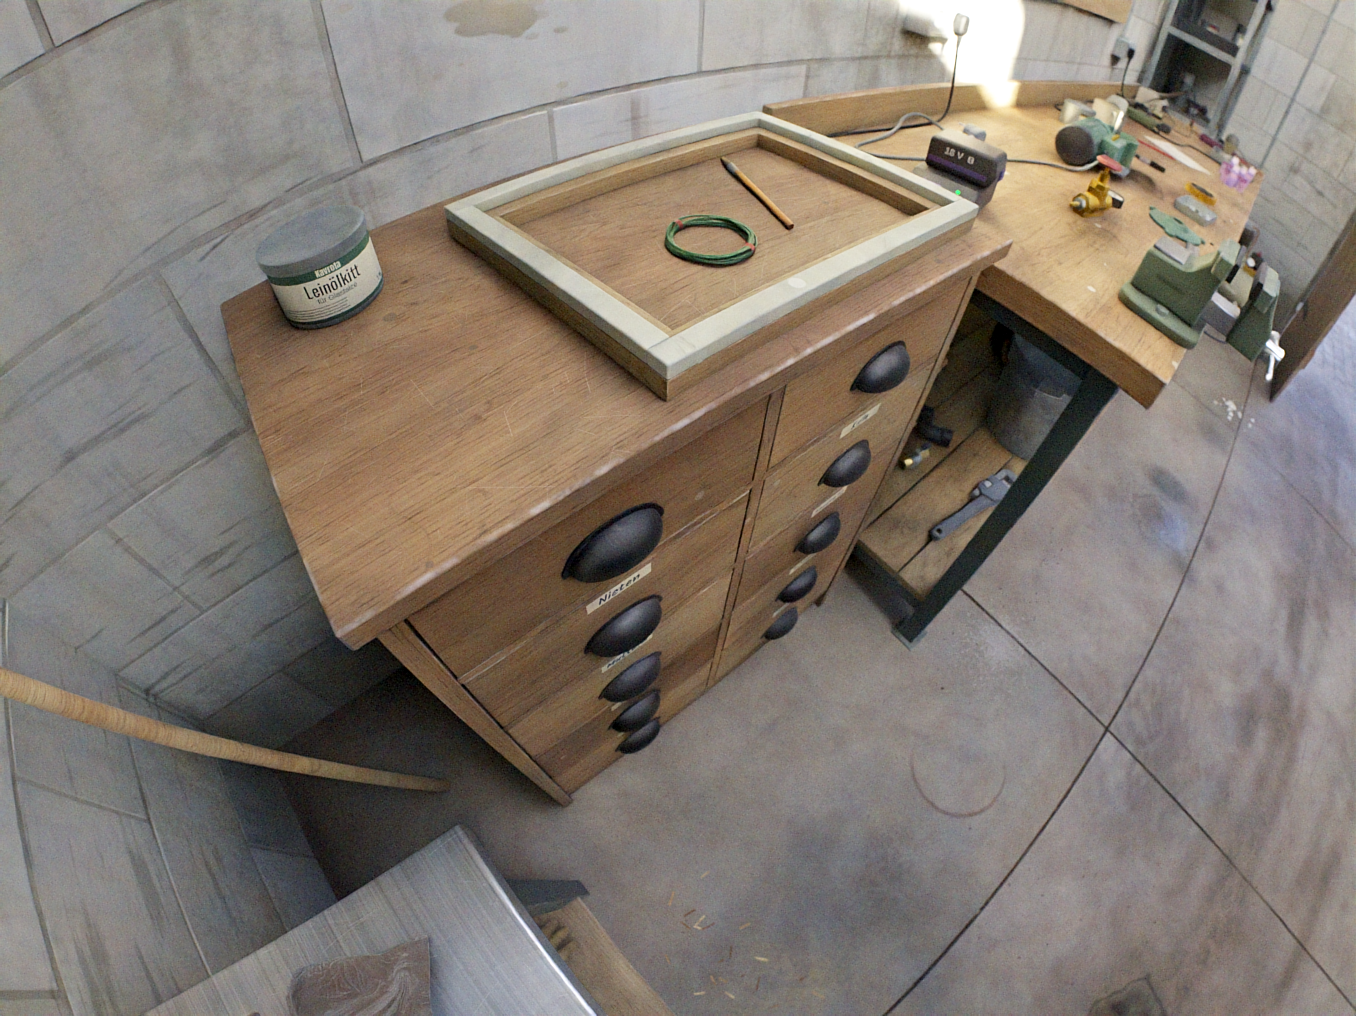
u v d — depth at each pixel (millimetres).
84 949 320
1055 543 1443
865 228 560
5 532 455
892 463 913
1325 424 1840
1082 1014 769
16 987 217
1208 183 1098
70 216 350
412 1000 278
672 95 723
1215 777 1029
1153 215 826
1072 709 1173
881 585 1376
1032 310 640
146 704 738
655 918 960
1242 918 806
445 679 449
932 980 863
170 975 411
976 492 1297
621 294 477
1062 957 852
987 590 1363
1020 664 1246
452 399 404
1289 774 991
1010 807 1055
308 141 481
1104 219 786
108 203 373
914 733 1164
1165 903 877
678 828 1062
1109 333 578
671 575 614
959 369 1589
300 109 452
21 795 365
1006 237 575
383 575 321
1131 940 844
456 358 430
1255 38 1477
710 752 1152
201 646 800
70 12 231
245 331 466
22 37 214
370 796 1073
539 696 605
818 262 478
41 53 236
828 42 800
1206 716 1125
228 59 367
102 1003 293
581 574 457
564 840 1044
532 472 365
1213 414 1799
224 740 566
